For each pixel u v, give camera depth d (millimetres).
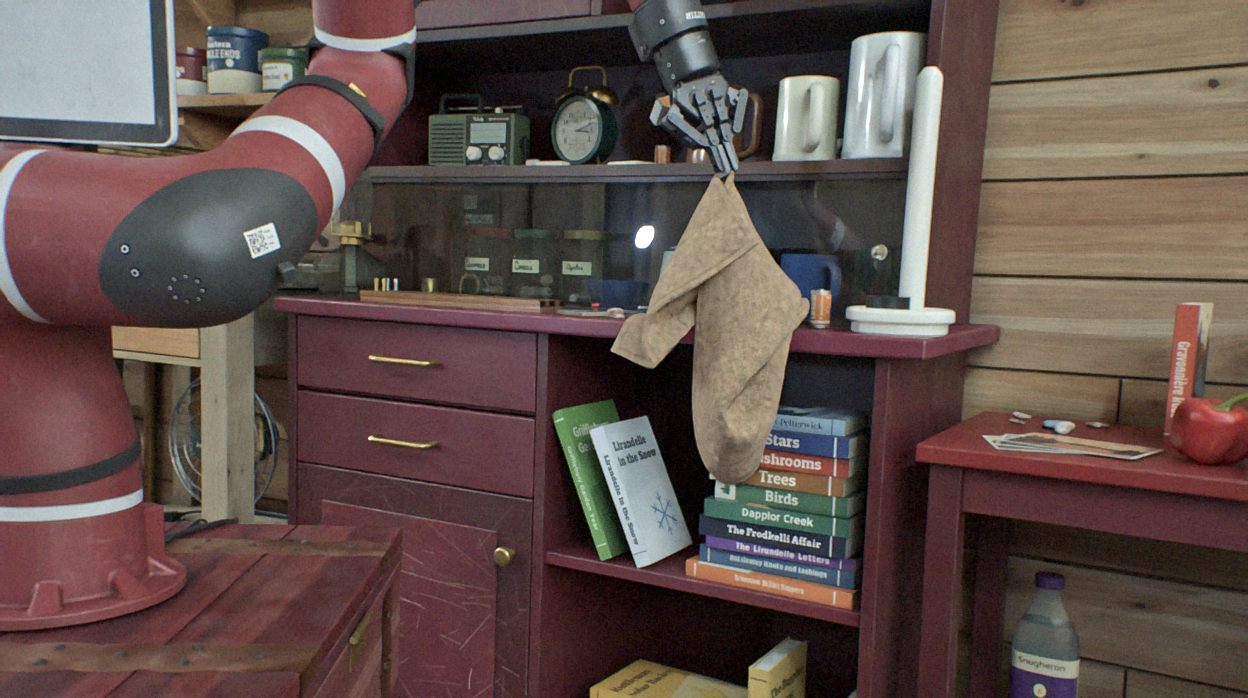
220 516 1854
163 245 814
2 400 926
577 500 1679
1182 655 1584
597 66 1785
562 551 1613
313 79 1045
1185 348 1358
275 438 2130
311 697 878
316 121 979
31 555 944
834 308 1596
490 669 1664
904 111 1432
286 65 2162
